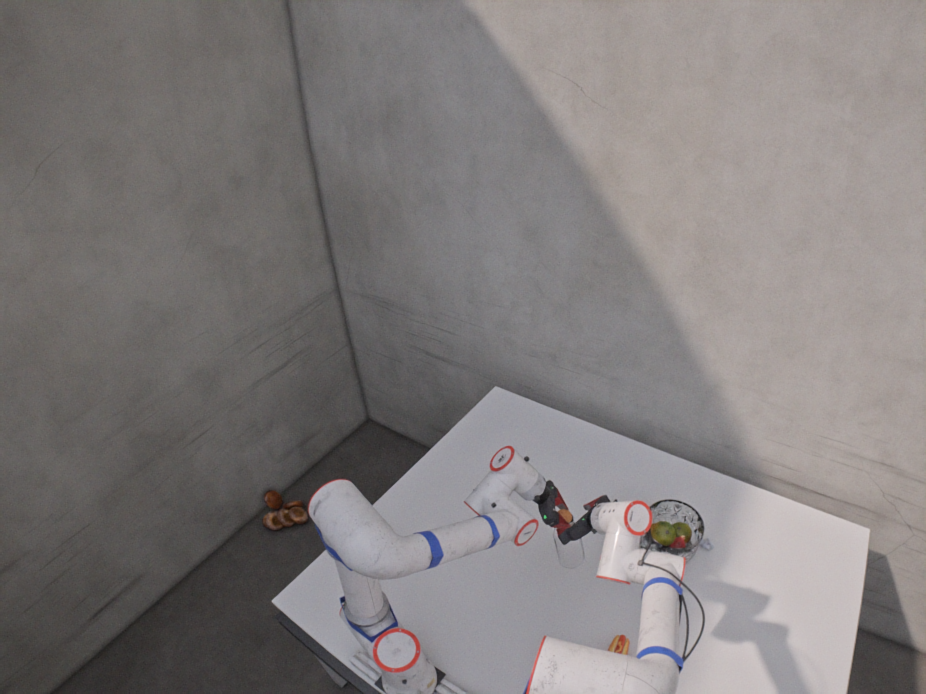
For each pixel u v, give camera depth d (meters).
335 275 2.743
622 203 1.642
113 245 1.690
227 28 1.766
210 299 2.136
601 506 1.199
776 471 1.804
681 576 1.022
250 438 2.550
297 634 1.406
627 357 1.951
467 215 2.034
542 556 1.612
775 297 1.497
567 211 1.774
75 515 1.786
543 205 1.816
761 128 1.271
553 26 1.443
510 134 1.737
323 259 2.636
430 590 1.529
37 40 1.236
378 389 3.094
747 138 1.309
